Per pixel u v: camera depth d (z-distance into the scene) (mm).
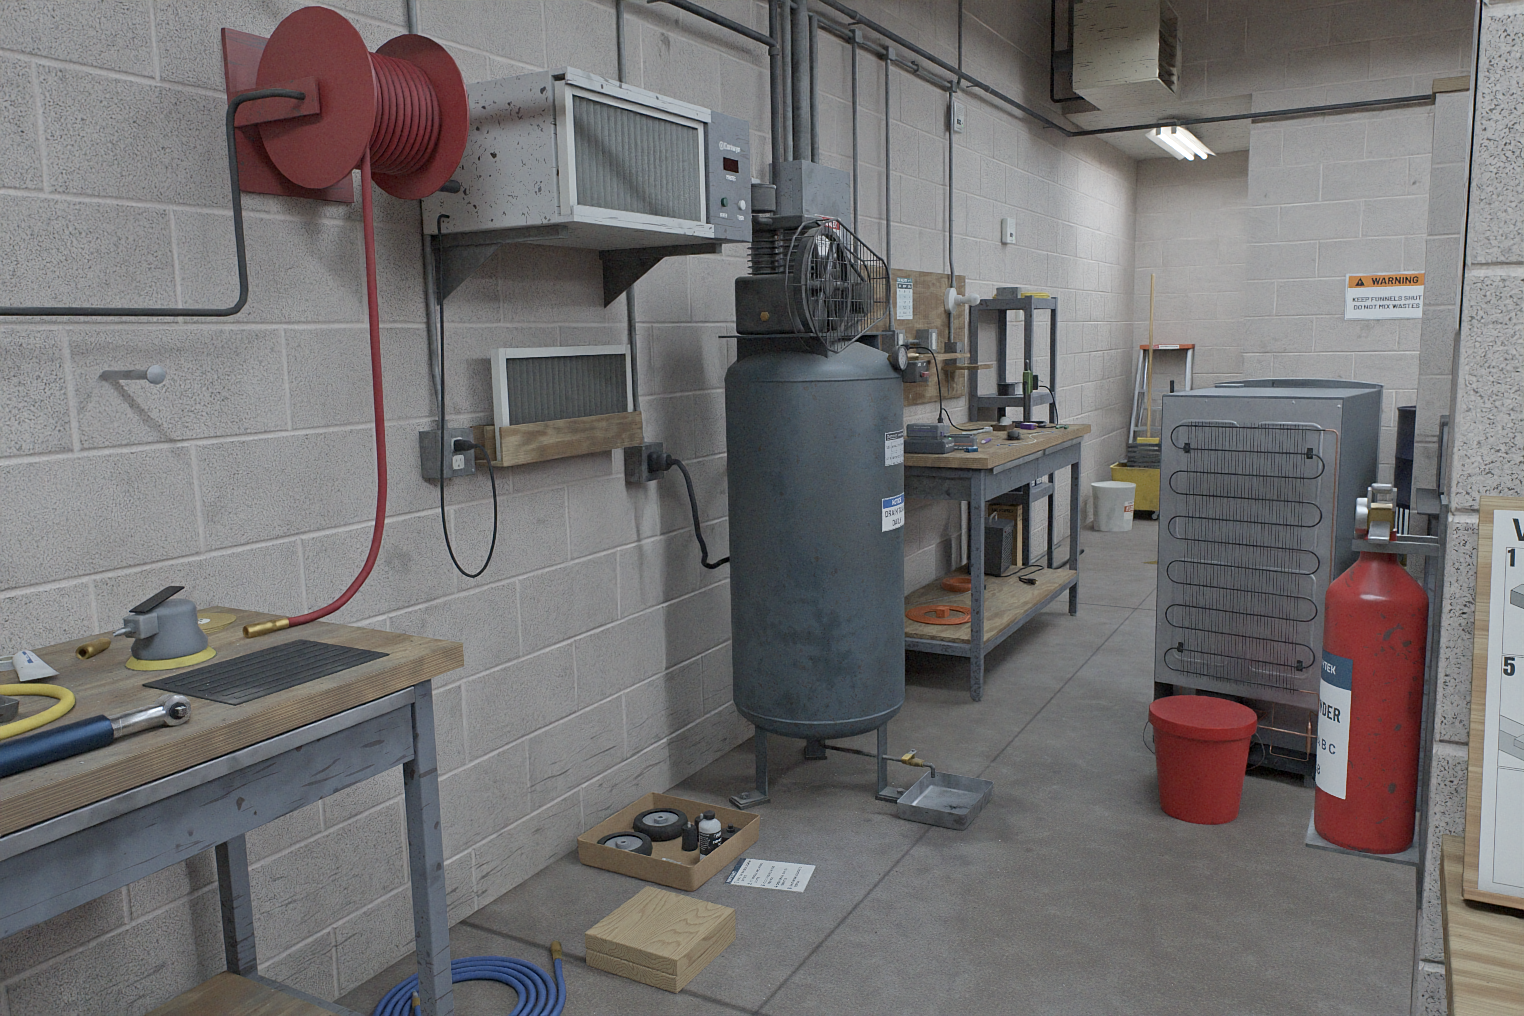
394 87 1987
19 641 1765
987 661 4636
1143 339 8815
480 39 2561
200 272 1997
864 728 3171
